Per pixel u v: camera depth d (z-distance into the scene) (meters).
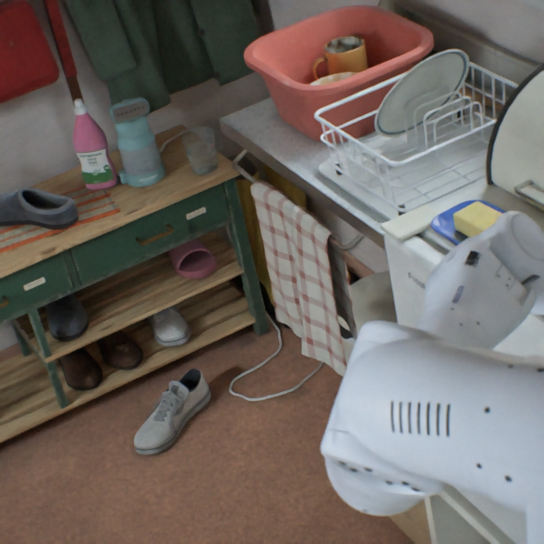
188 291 3.378
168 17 3.361
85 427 3.345
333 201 2.381
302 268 2.505
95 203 3.243
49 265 3.144
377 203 2.337
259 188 2.557
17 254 3.117
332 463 0.993
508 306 1.416
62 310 3.309
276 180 3.585
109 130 3.465
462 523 2.548
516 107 2.156
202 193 3.263
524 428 0.833
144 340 3.524
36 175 3.419
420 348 0.911
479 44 2.591
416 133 2.409
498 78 2.384
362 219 2.308
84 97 3.394
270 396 3.299
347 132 2.537
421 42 2.561
